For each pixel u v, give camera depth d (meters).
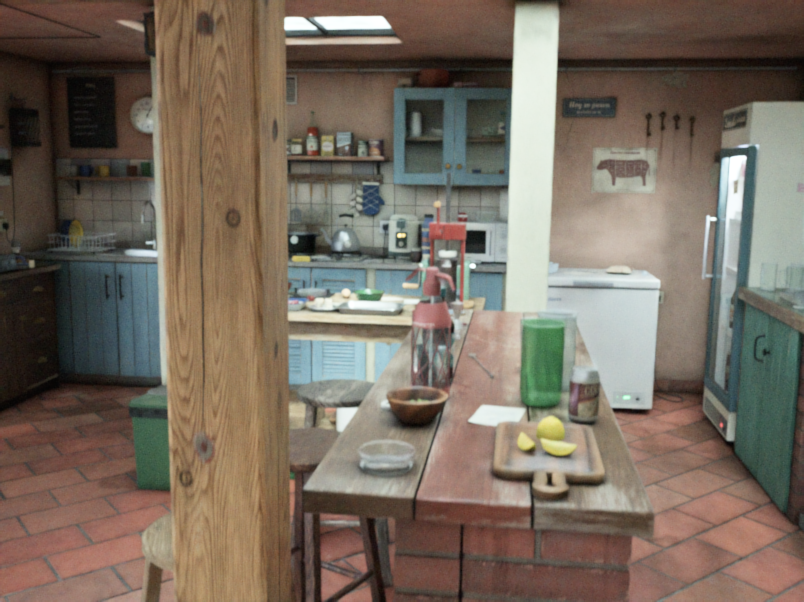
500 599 1.427
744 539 3.330
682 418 4.996
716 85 5.287
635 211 5.475
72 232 5.729
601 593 1.397
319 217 5.765
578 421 1.794
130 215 5.953
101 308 5.468
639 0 3.551
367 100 5.604
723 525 3.462
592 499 1.382
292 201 5.774
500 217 5.457
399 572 1.441
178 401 1.210
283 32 1.237
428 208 5.651
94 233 5.829
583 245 5.555
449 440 1.681
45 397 5.283
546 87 3.599
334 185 5.715
